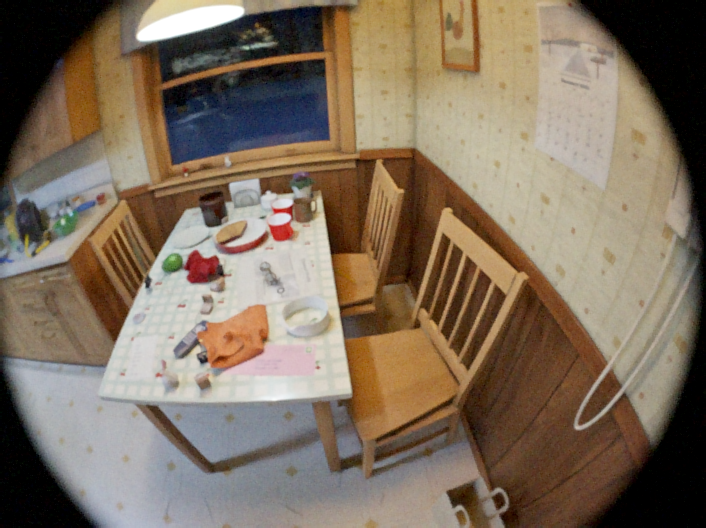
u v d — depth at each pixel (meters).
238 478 1.195
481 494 0.899
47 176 1.375
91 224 1.331
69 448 1.113
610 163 0.454
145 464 1.178
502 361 1.032
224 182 1.692
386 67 1.439
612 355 0.498
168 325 0.952
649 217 0.373
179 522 0.955
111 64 1.127
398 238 2.063
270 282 1.110
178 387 0.760
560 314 0.688
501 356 1.039
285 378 0.794
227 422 1.443
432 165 1.486
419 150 1.667
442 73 1.162
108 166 1.484
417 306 1.264
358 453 1.312
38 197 1.431
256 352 0.848
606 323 0.524
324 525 1.024
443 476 1.176
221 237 1.308
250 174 1.690
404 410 1.016
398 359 1.196
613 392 0.469
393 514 1.052
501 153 0.892
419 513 1.042
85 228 1.273
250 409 1.513
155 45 1.216
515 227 0.892
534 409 0.811
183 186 1.660
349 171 1.770
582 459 0.540
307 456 1.306
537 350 0.814
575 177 0.582
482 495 0.891
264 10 1.123
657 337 0.347
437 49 1.136
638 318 0.386
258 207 1.610
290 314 0.983
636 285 0.428
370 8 1.226
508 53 0.685
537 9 0.473
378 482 1.187
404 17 1.265
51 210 1.494
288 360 0.840
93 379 1.573
